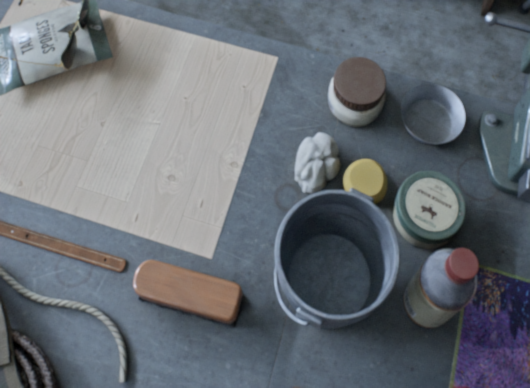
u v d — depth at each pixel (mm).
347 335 792
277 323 797
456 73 2127
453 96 931
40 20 962
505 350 784
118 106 941
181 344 782
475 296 816
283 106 948
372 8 2251
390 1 2268
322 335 791
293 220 747
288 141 920
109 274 822
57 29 953
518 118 893
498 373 771
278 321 798
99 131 920
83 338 783
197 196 875
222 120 933
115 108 939
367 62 912
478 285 822
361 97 884
